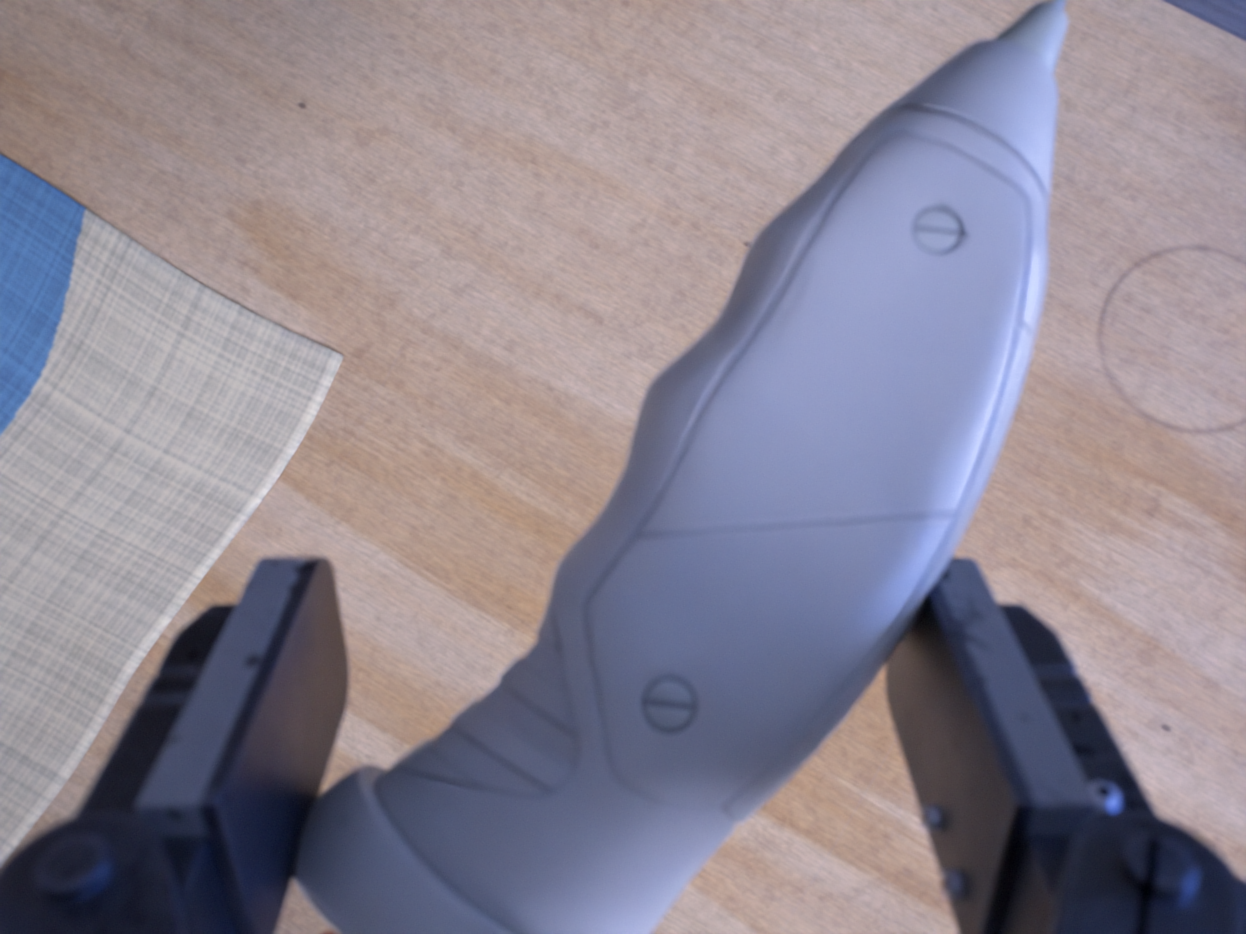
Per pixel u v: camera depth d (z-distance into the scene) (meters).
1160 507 0.338
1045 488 0.341
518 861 0.102
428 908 0.099
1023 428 0.343
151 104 0.371
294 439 0.355
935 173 0.114
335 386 0.357
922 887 0.330
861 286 0.111
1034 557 0.339
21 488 0.358
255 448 0.355
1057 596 0.337
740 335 0.112
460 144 0.364
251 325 0.359
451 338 0.357
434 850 0.103
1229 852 0.327
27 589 0.354
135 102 0.372
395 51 0.368
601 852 0.102
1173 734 0.331
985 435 0.110
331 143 0.366
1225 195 0.348
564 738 0.105
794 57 0.360
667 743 0.103
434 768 0.107
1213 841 0.327
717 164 0.358
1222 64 0.352
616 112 0.362
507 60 0.366
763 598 0.105
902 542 0.106
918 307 0.111
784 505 0.107
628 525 0.108
